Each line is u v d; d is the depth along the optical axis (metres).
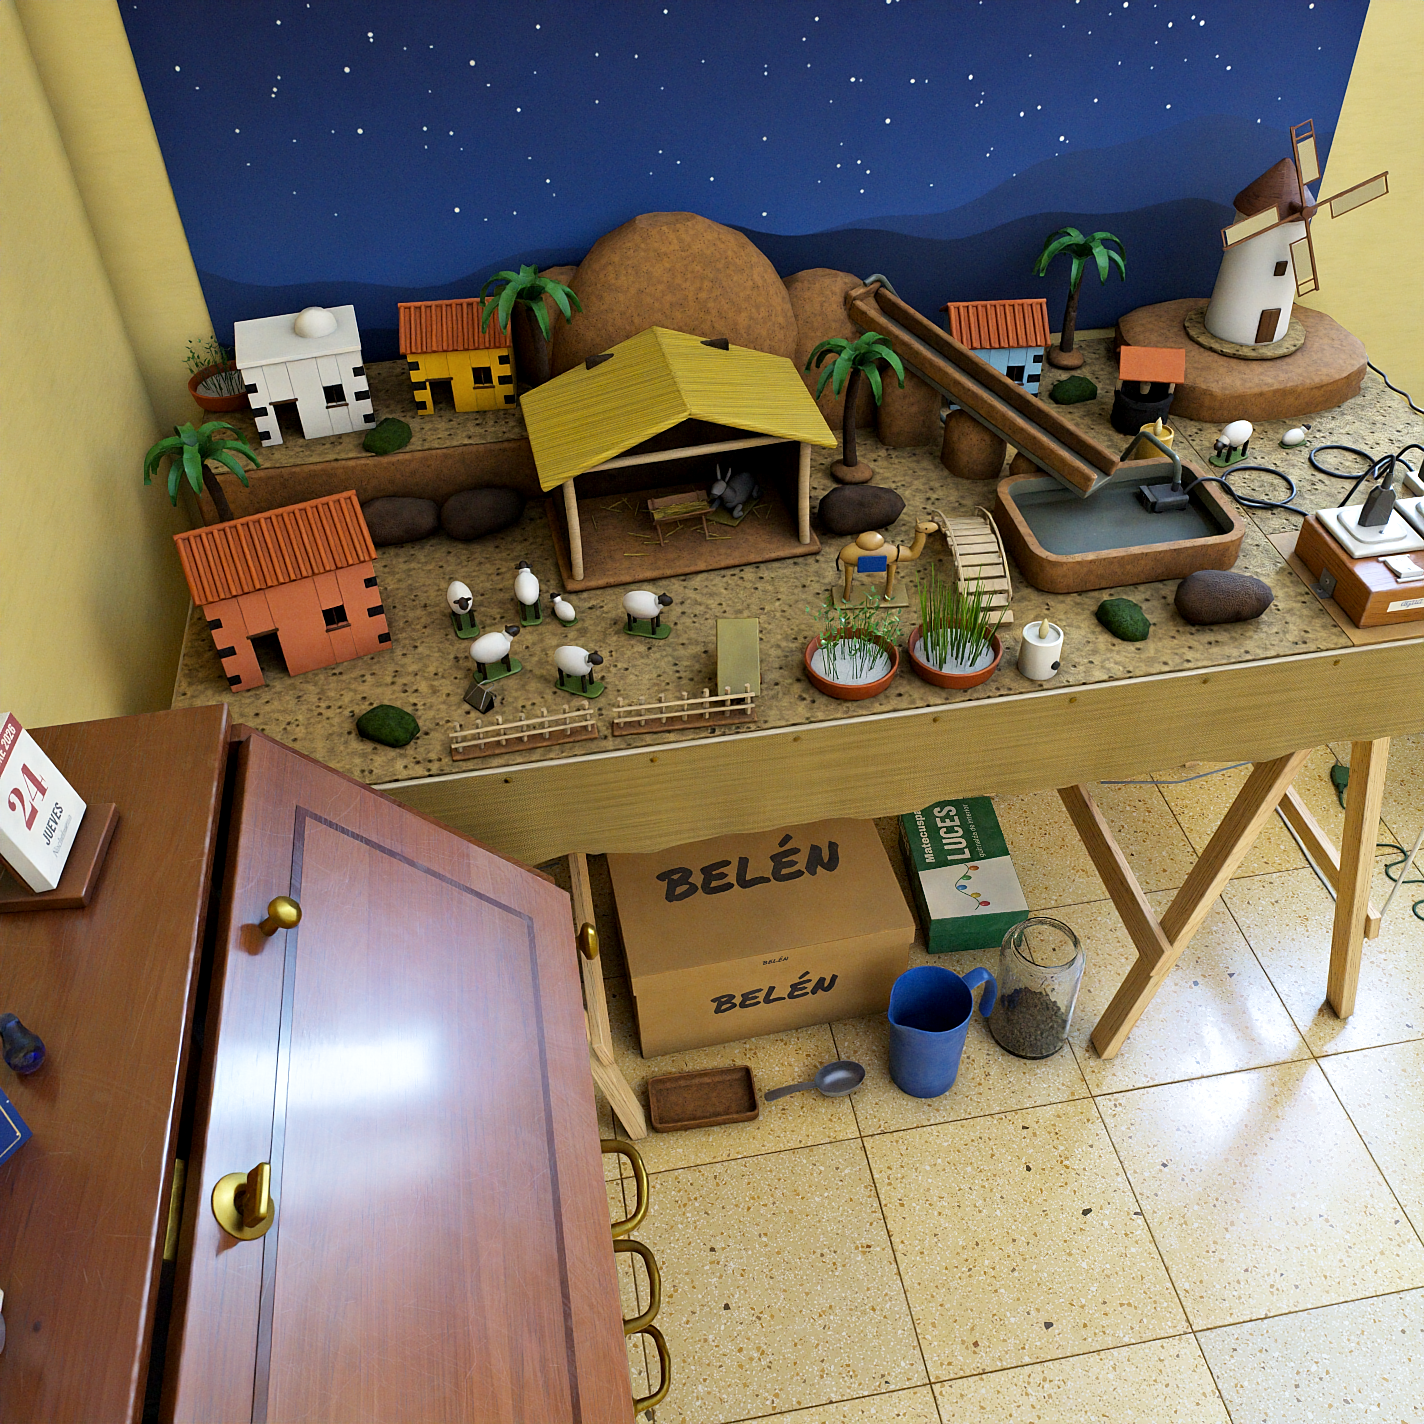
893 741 1.347
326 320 1.534
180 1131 0.920
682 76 1.570
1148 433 1.557
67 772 0.984
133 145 1.522
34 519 1.270
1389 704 1.434
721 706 1.341
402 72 1.516
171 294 1.640
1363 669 1.395
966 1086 1.925
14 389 1.265
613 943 2.132
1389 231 1.863
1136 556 1.433
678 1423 1.605
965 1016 1.870
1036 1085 1.923
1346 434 1.672
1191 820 2.284
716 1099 1.918
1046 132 1.687
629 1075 1.956
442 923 1.047
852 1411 1.608
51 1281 0.704
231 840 0.953
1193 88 1.681
